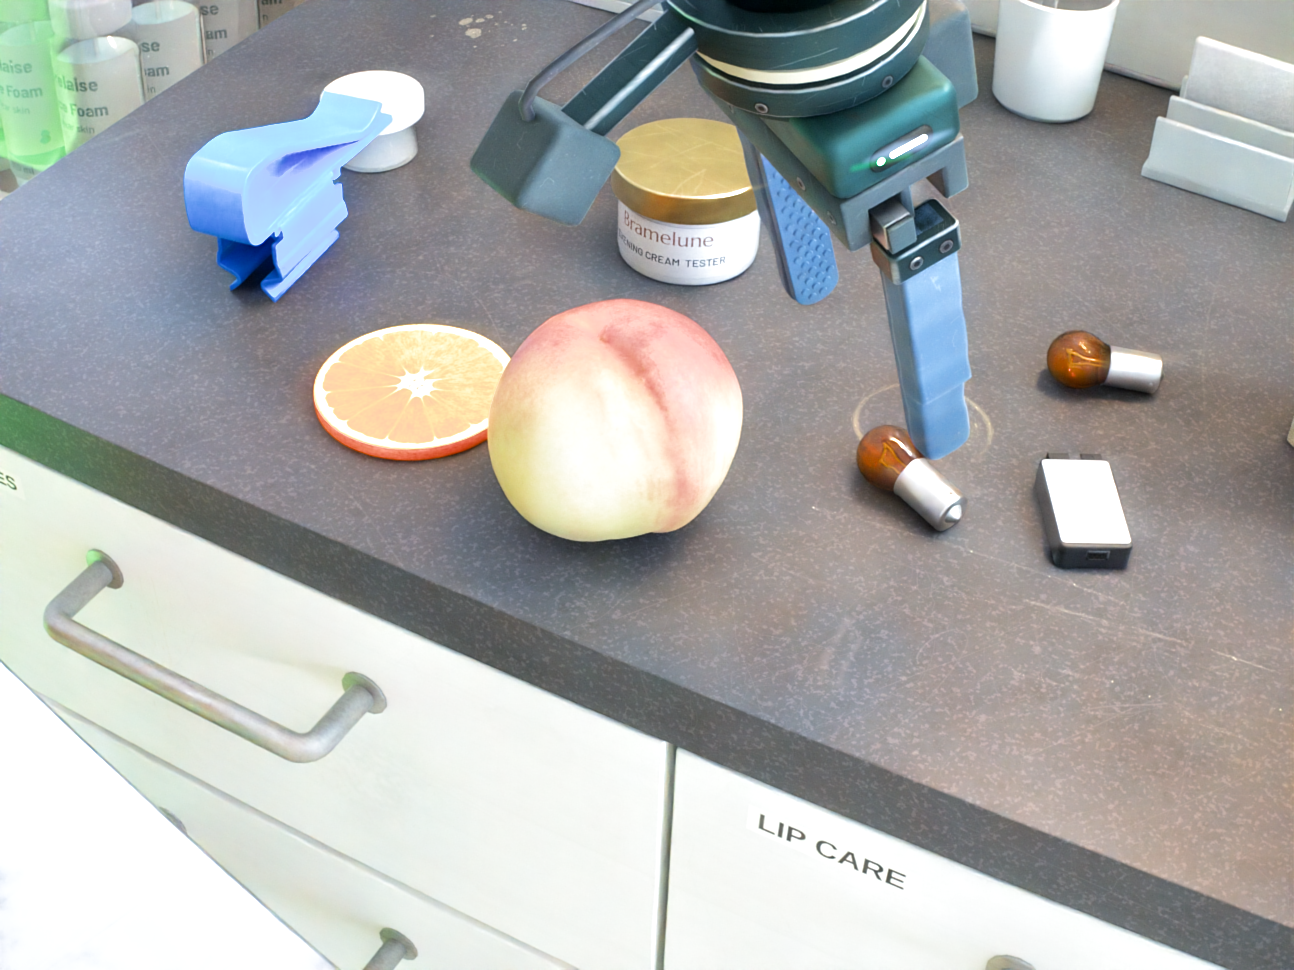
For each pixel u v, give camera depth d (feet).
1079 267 2.474
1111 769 1.784
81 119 3.048
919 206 1.556
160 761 2.580
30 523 2.348
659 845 2.062
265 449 2.116
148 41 3.109
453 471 2.098
